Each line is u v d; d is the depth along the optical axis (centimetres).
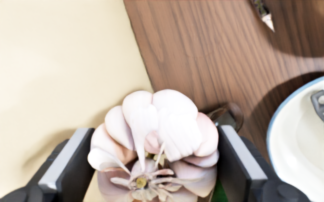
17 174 14.2
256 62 23.4
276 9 21.4
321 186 22.4
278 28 21.7
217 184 27.5
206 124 8.8
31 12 17.7
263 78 23.5
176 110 7.9
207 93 26.8
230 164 8.1
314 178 22.8
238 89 25.0
